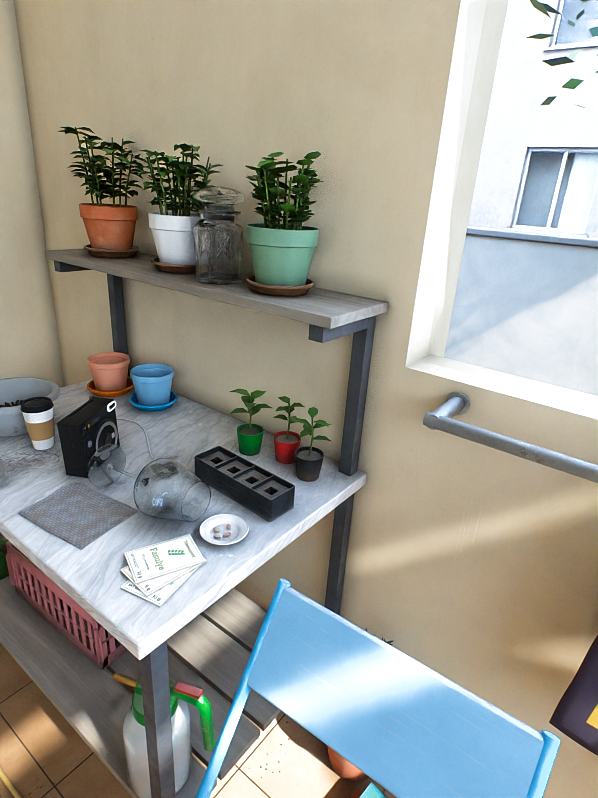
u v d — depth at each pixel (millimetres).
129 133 1276
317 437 1043
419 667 644
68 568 785
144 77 1190
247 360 1241
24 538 843
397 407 1014
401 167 875
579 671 766
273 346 1175
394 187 892
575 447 827
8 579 1446
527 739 573
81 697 1134
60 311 1738
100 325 1607
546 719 1002
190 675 1201
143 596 738
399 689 648
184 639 1294
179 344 1387
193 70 1095
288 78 961
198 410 1353
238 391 1116
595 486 824
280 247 892
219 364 1309
